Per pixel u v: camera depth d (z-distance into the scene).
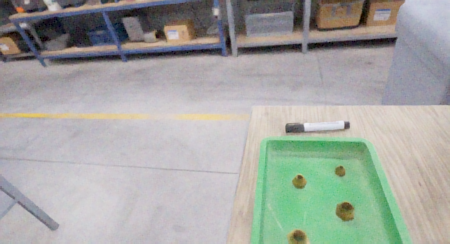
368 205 0.370
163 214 1.330
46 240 1.313
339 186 0.403
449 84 0.601
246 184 0.438
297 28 2.715
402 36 0.843
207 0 3.109
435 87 0.679
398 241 0.306
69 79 3.009
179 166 1.591
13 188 1.139
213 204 1.332
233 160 1.561
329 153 0.457
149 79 2.672
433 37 0.658
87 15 3.579
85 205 1.458
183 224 1.266
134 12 3.336
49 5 2.893
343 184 0.405
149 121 2.043
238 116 1.914
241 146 1.649
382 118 0.518
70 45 3.535
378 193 0.368
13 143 2.090
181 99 2.243
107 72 3.003
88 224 1.352
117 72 2.956
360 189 0.393
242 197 0.419
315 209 0.378
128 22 3.099
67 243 1.281
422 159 0.424
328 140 0.445
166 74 2.707
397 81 0.923
